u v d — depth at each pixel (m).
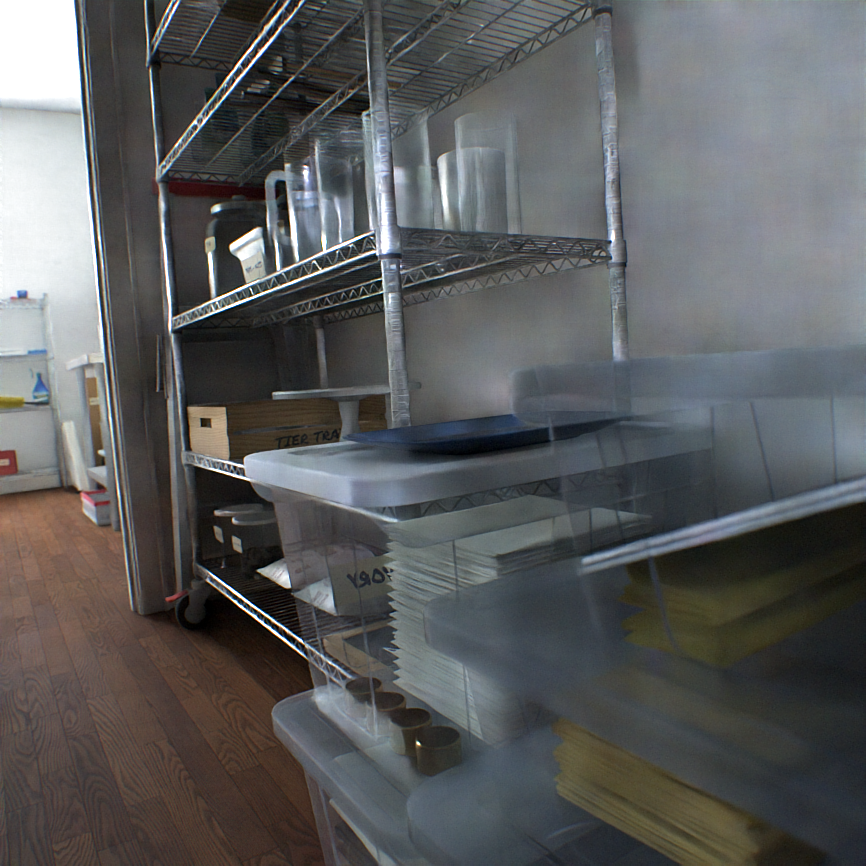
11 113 5.019
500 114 1.446
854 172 0.884
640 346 1.209
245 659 1.734
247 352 2.280
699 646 0.377
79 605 2.259
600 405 1.302
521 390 1.485
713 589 0.375
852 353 0.913
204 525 2.035
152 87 1.850
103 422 3.388
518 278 1.455
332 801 0.822
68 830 1.076
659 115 1.123
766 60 0.963
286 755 1.272
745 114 1.000
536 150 1.370
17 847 1.037
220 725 1.400
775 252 0.987
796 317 0.972
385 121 0.900
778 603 0.424
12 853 1.023
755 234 1.009
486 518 0.831
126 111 2.051
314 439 1.714
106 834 1.063
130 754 1.303
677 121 1.097
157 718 1.444
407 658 0.824
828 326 0.936
